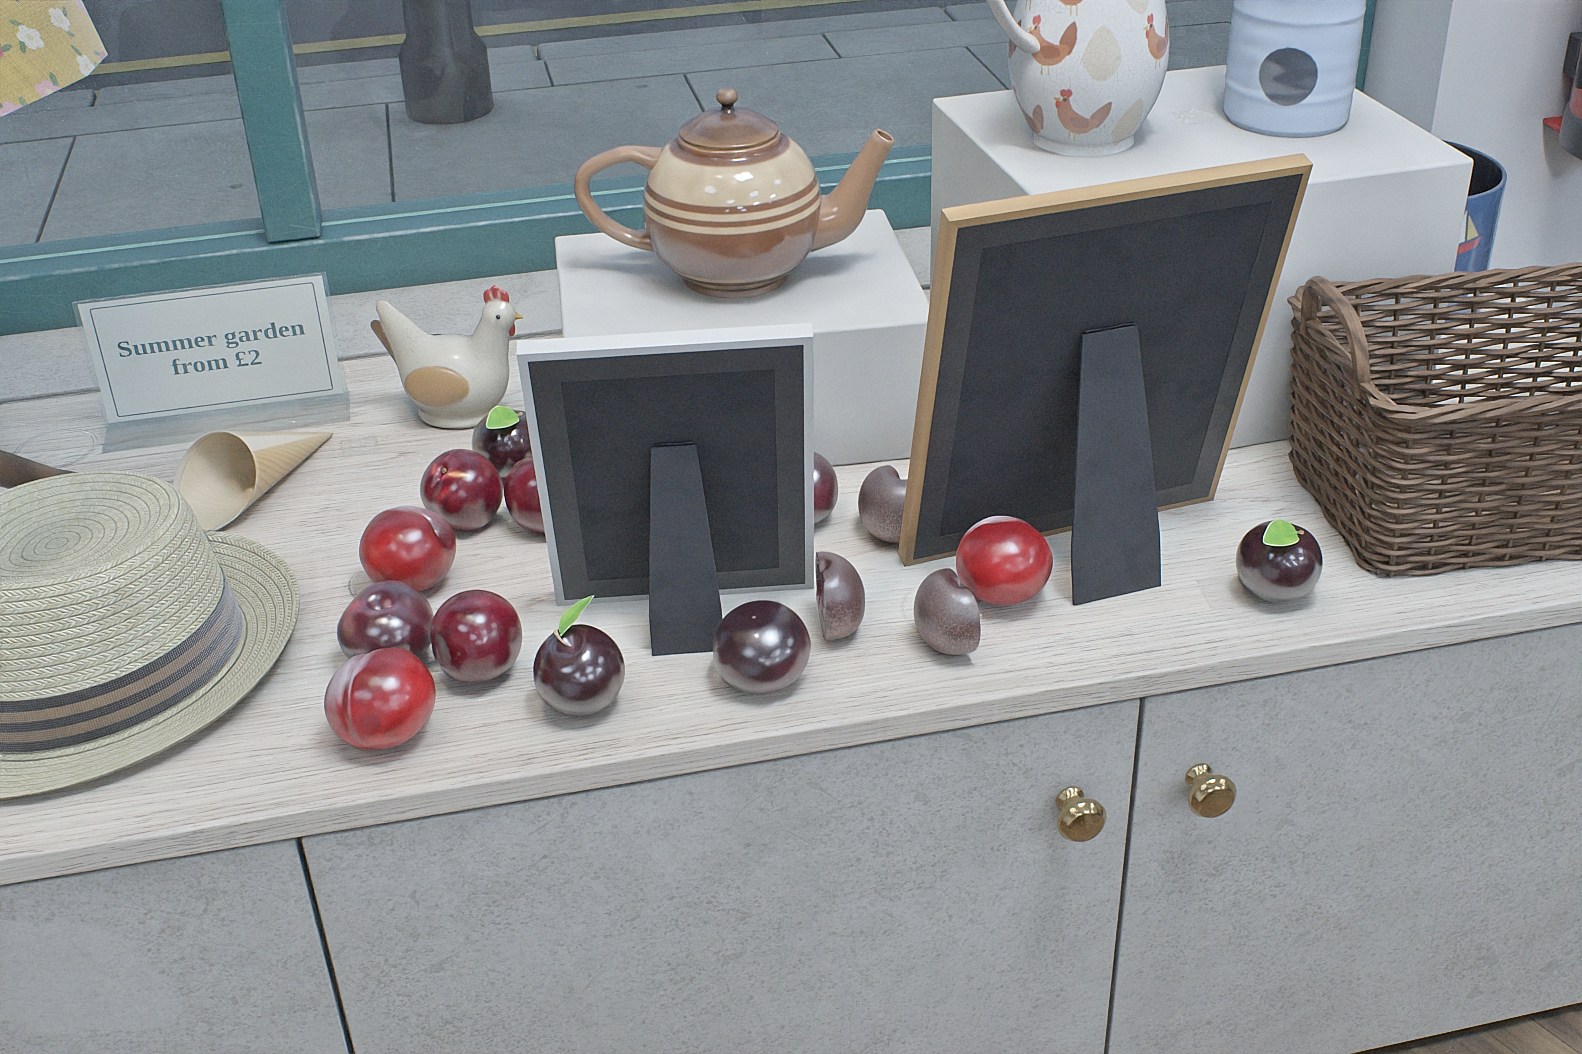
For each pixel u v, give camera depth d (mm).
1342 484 1249
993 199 1343
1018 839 1208
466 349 1415
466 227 1653
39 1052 1113
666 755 1097
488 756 1094
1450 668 1216
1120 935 1287
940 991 1272
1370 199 1298
